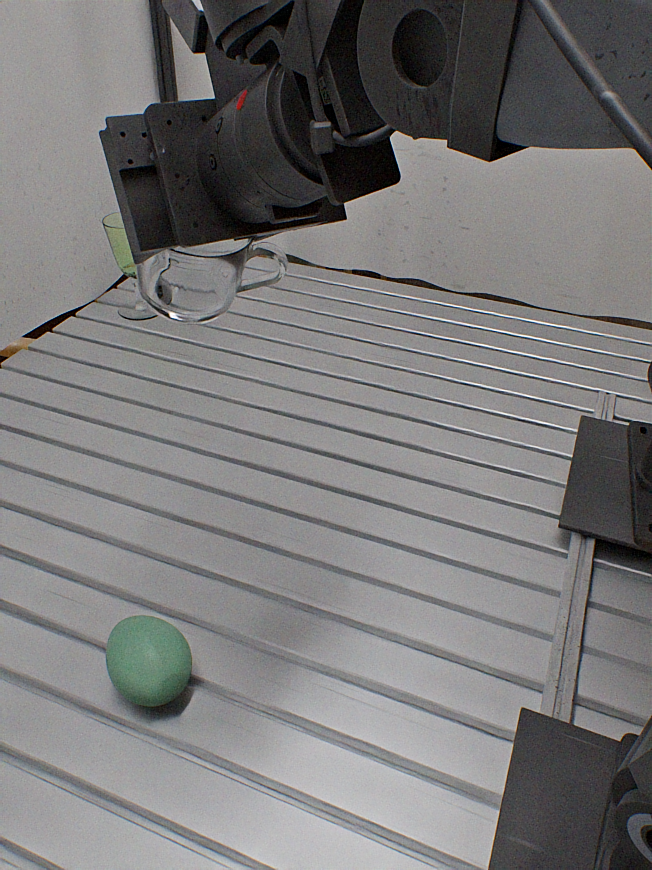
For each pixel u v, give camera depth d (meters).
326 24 0.270
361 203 1.085
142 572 0.627
